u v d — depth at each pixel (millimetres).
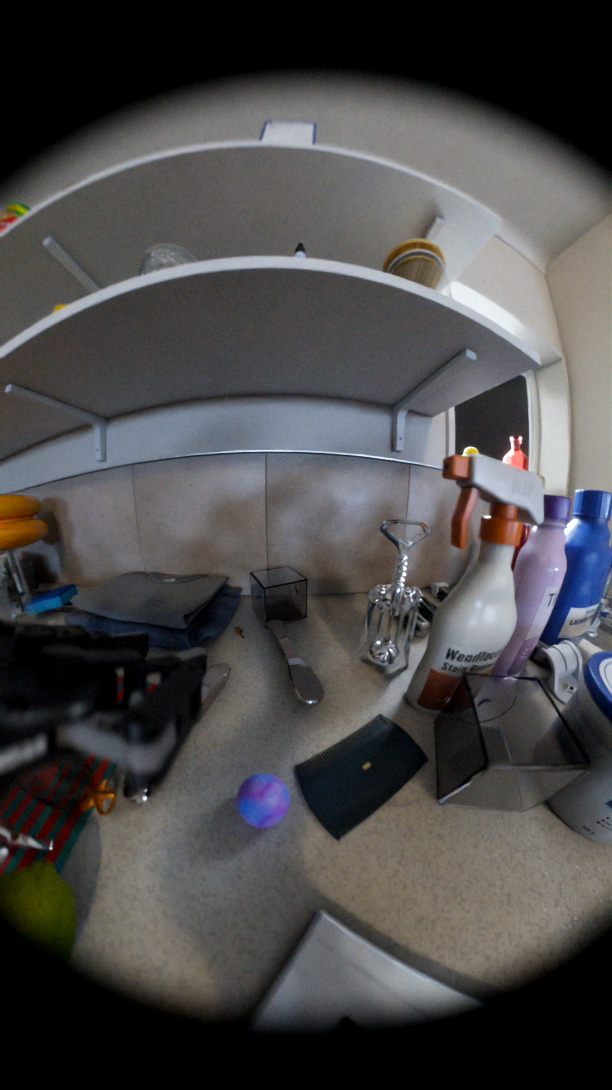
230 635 281
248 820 62
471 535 432
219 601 336
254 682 200
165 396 268
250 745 128
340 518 389
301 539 393
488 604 119
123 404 251
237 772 103
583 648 165
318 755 123
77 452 287
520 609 149
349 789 93
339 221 103
